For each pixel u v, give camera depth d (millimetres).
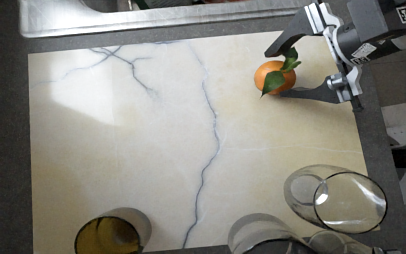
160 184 414
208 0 640
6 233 406
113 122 430
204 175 415
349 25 284
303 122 427
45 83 442
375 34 205
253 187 412
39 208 410
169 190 412
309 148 420
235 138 424
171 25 454
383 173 414
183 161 419
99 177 417
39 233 404
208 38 452
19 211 411
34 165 421
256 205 407
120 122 430
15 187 417
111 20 458
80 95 438
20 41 456
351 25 282
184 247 399
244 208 407
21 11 461
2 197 414
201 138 425
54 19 459
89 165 420
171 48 450
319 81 438
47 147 425
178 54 448
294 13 455
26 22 458
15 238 404
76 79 443
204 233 402
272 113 430
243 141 423
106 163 420
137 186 414
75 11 461
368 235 399
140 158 421
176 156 421
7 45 455
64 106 436
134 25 454
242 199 409
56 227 405
